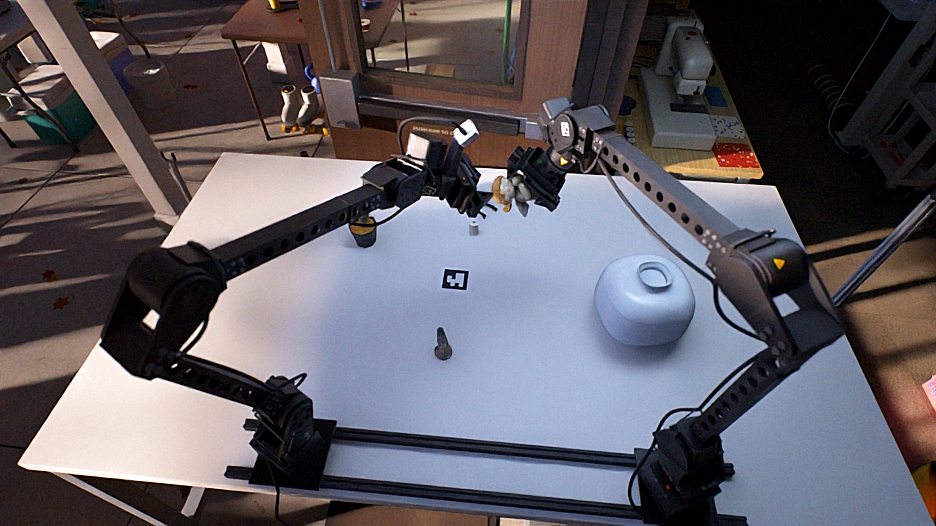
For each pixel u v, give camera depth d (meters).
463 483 0.981
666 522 0.913
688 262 0.674
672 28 1.955
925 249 2.583
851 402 1.093
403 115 1.626
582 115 0.834
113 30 4.159
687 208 0.672
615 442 1.035
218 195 1.525
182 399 1.094
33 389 2.063
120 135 2.162
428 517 1.748
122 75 3.442
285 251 0.692
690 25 1.943
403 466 1.002
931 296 2.386
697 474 0.892
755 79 3.676
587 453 1.000
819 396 1.102
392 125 1.755
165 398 1.095
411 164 0.883
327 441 1.008
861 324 2.282
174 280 0.546
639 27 1.386
